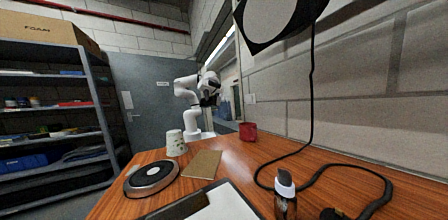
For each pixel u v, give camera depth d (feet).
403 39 0.665
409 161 0.709
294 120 1.353
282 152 1.074
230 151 1.172
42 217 2.692
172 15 4.980
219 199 0.587
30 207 2.750
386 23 0.706
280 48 1.368
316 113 1.131
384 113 0.764
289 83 1.337
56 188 3.024
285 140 1.376
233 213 0.509
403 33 0.662
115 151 3.728
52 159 3.150
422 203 0.506
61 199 3.216
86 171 3.234
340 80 0.936
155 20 4.725
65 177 3.037
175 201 0.596
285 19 0.614
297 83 1.253
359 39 0.812
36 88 3.532
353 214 0.479
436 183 0.607
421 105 0.646
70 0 3.663
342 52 0.899
